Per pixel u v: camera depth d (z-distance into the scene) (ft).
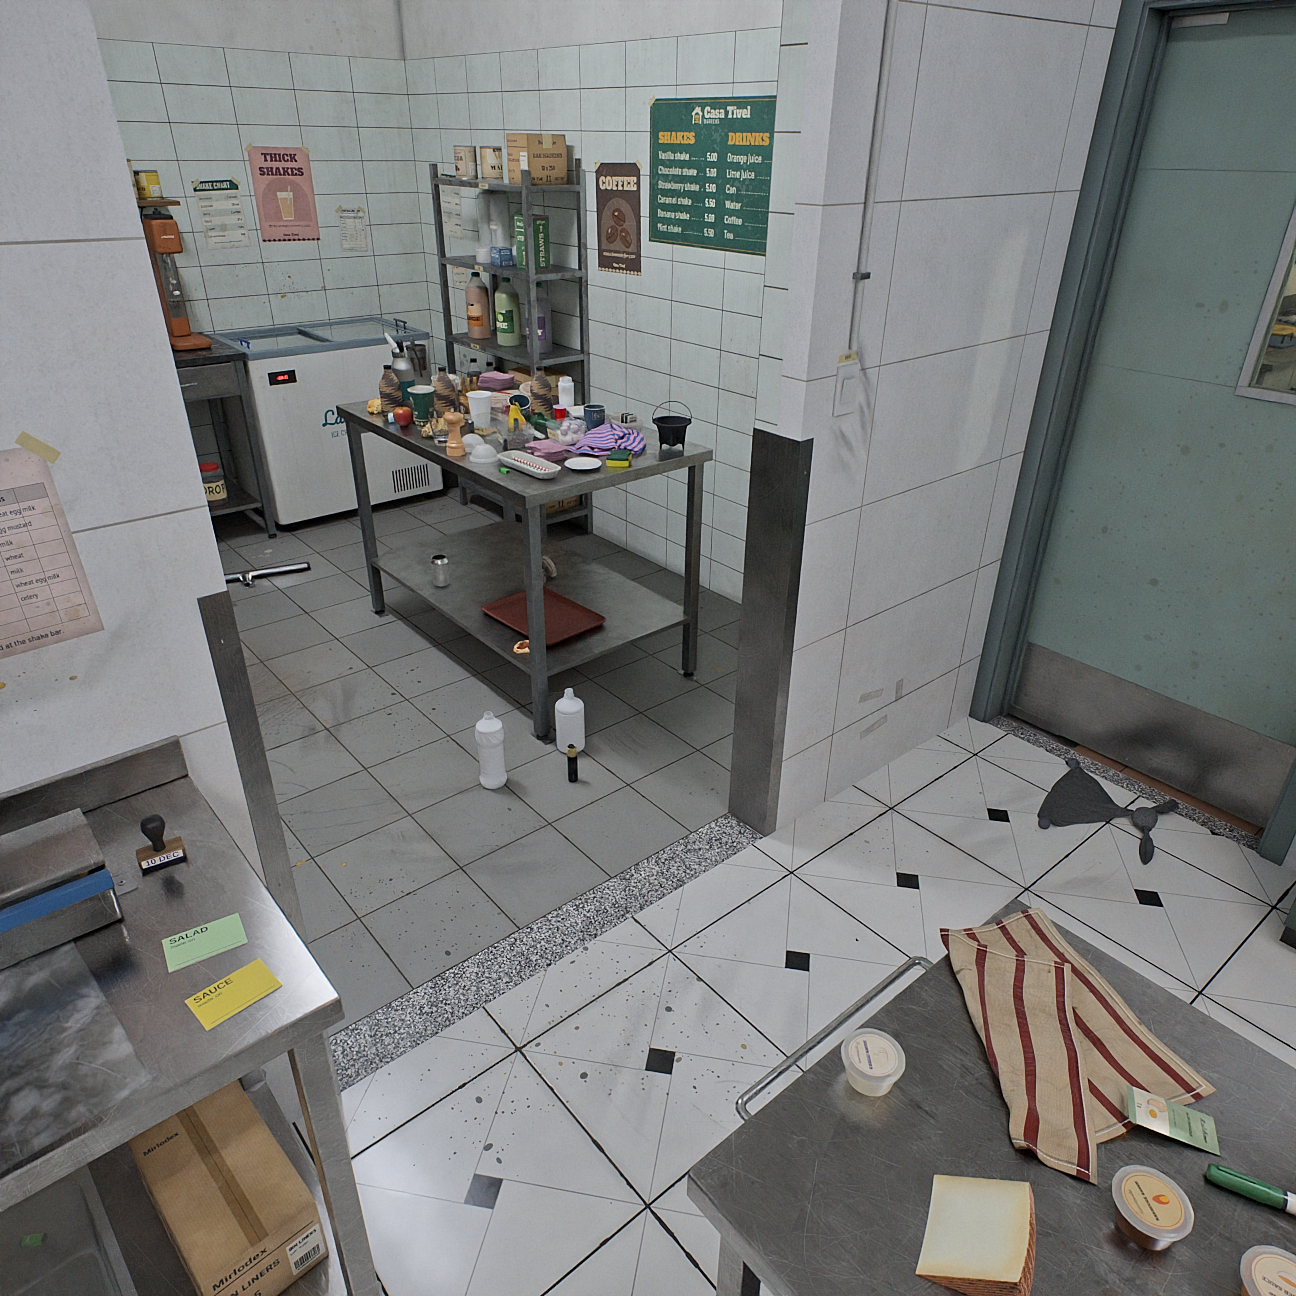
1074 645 10.071
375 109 15.834
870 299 7.035
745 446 12.428
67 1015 3.559
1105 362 8.949
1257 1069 3.413
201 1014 3.557
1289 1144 3.165
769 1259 2.814
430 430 10.497
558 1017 7.141
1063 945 3.907
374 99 15.767
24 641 4.202
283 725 10.601
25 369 3.836
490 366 15.413
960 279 7.661
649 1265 5.601
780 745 8.545
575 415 11.052
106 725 4.575
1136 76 7.791
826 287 6.679
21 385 3.847
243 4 14.134
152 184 13.777
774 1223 2.905
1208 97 7.726
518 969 7.539
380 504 16.923
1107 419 9.092
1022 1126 3.161
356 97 15.580
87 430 4.055
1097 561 9.595
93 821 4.546
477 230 15.717
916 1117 3.221
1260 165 7.597
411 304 17.474
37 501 4.031
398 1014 7.148
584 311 14.044
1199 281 8.158
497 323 14.700
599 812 9.296
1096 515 9.458
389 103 15.941
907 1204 2.962
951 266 7.519
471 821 9.155
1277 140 7.468
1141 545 9.208
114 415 4.099
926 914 8.130
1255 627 8.649
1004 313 8.259
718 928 7.955
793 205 6.533
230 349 14.248
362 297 16.846
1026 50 7.116
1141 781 9.858
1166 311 8.422
